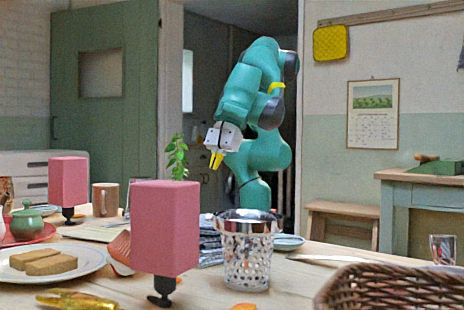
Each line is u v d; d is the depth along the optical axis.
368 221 2.357
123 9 3.420
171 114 3.429
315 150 2.582
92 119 3.588
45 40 3.817
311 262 0.911
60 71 3.749
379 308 0.555
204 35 5.510
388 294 0.555
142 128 3.351
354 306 0.546
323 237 2.513
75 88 3.663
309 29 2.594
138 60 3.357
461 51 2.077
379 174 2.010
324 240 2.556
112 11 3.469
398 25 2.292
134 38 3.372
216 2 4.898
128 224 1.260
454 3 2.121
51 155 3.181
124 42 3.418
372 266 0.562
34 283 0.763
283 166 1.552
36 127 3.774
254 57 1.438
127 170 3.427
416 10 2.224
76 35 3.654
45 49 3.819
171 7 3.398
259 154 1.568
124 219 1.302
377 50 2.359
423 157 1.921
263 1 4.843
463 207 1.836
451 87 2.148
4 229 0.995
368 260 0.820
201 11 5.275
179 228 0.636
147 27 3.312
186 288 0.755
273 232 0.722
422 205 1.932
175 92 3.458
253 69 1.219
